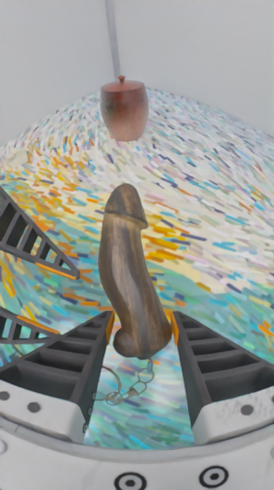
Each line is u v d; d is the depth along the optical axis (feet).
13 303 0.842
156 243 0.950
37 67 1.201
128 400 0.628
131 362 0.710
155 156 1.240
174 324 0.324
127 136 1.265
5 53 0.827
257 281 0.822
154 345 0.300
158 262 0.906
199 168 1.172
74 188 1.150
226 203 1.037
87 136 1.418
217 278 0.850
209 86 1.442
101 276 0.337
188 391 0.188
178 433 0.527
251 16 0.484
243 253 0.894
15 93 1.256
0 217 0.328
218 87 1.386
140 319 0.308
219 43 0.940
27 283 0.890
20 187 1.210
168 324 0.328
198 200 1.054
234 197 1.055
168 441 0.509
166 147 1.284
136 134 1.269
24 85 1.262
